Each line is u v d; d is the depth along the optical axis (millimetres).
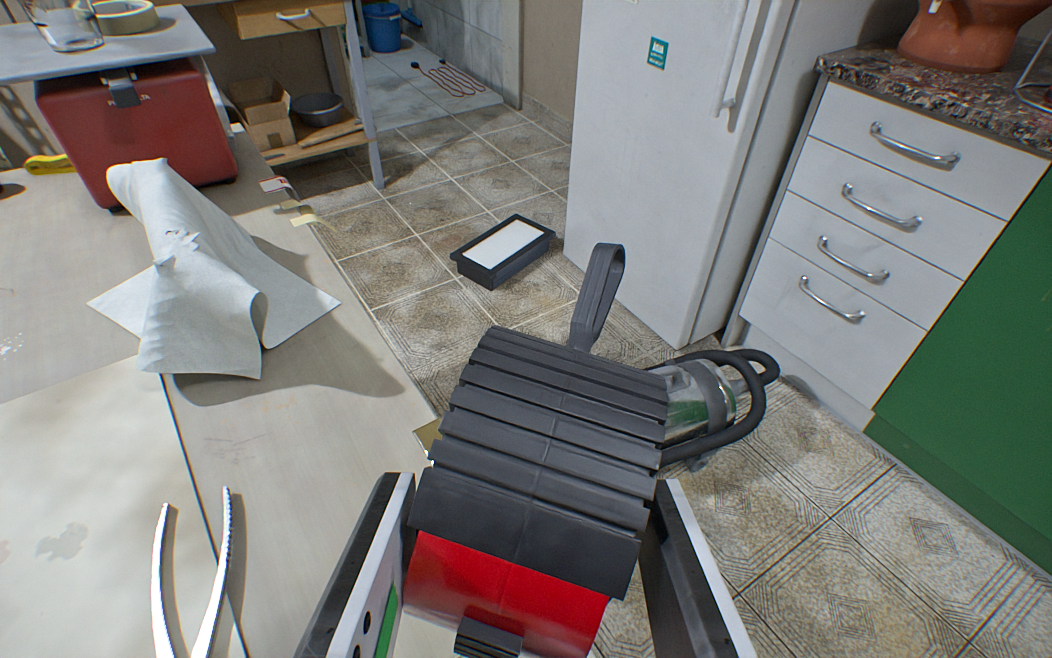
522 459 118
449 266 2054
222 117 844
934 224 1115
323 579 441
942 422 1254
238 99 2240
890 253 1210
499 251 1988
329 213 2304
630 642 1142
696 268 1484
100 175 776
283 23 1871
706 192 1356
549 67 2767
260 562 450
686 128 1333
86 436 532
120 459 514
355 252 2108
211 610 410
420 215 2303
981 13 1007
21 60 692
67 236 776
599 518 115
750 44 1115
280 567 447
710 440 1300
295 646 406
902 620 1181
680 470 1439
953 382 1200
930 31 1084
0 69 668
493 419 122
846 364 1408
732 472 1437
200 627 411
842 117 1187
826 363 1458
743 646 89
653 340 1787
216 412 559
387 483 130
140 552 451
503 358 132
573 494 115
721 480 1420
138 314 660
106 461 512
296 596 431
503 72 3069
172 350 539
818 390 1593
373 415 559
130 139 770
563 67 2675
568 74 2663
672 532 115
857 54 1153
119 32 765
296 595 432
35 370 596
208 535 463
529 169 2605
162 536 454
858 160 1193
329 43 2321
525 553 115
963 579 1246
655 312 1706
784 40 1118
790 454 1480
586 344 184
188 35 773
